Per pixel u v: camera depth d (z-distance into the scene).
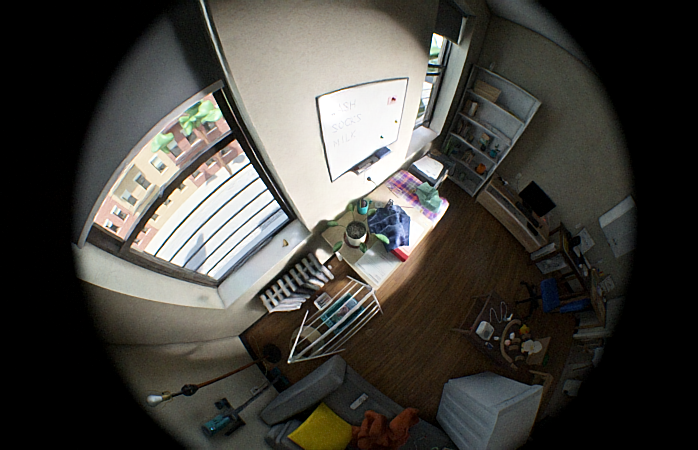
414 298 1.548
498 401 0.399
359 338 1.362
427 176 1.358
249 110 0.327
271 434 0.371
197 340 0.674
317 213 0.969
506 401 0.343
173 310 0.412
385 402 0.807
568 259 0.862
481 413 0.396
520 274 1.526
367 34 0.342
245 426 0.353
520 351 0.743
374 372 1.165
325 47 0.317
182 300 0.479
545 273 1.400
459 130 1.761
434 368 1.127
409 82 0.689
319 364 1.210
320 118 0.520
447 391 0.896
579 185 0.711
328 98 0.479
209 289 0.769
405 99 0.769
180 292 0.498
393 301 1.546
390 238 1.047
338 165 0.802
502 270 1.598
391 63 0.515
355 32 0.316
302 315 1.475
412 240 1.101
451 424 0.545
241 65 0.218
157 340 0.326
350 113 0.604
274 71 0.291
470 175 2.252
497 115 1.297
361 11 0.251
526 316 1.171
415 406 0.901
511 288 1.454
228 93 0.334
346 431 0.521
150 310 0.282
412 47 0.489
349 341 1.346
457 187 2.306
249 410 0.515
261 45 0.209
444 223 1.987
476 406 0.484
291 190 0.682
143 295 0.252
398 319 1.447
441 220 2.010
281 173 0.579
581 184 0.678
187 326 0.536
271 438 0.339
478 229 1.926
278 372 1.089
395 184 1.358
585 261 0.747
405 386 1.054
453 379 0.972
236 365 0.850
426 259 1.759
